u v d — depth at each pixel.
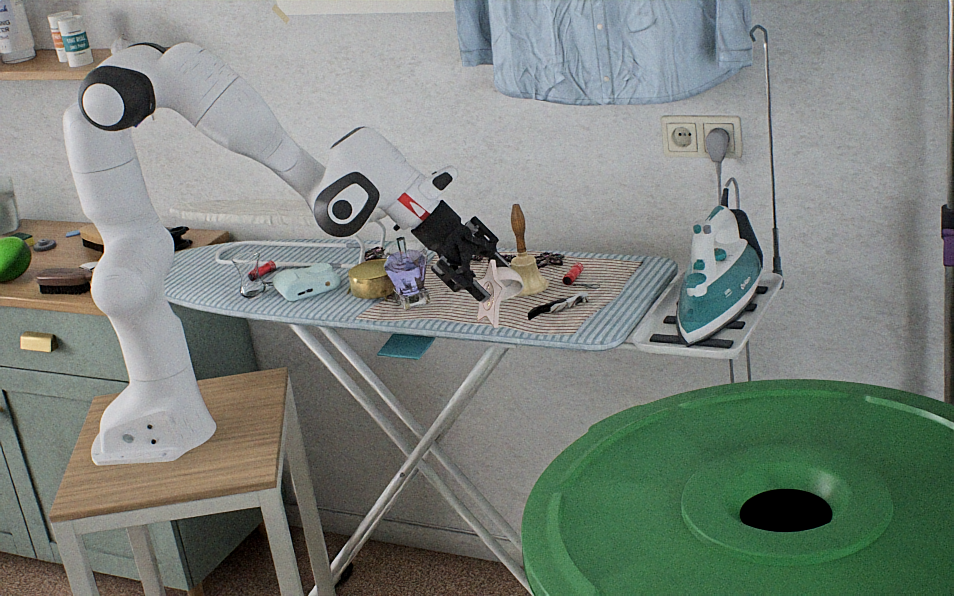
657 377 2.818
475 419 3.085
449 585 3.169
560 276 2.498
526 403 3.000
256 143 2.198
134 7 3.022
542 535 1.793
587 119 2.638
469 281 2.215
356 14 2.772
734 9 2.291
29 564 3.505
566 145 2.683
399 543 3.346
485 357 2.470
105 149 2.217
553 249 2.799
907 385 2.574
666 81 2.417
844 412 1.967
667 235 2.667
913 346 2.535
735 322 2.273
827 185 2.477
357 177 2.173
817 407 1.990
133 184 2.262
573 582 1.687
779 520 2.157
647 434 1.989
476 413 3.076
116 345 2.887
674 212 2.639
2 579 3.459
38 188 3.404
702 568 1.680
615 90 2.477
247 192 3.103
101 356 2.923
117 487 2.343
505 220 2.822
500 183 2.789
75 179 2.255
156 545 3.125
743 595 1.621
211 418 2.489
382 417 2.720
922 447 1.855
